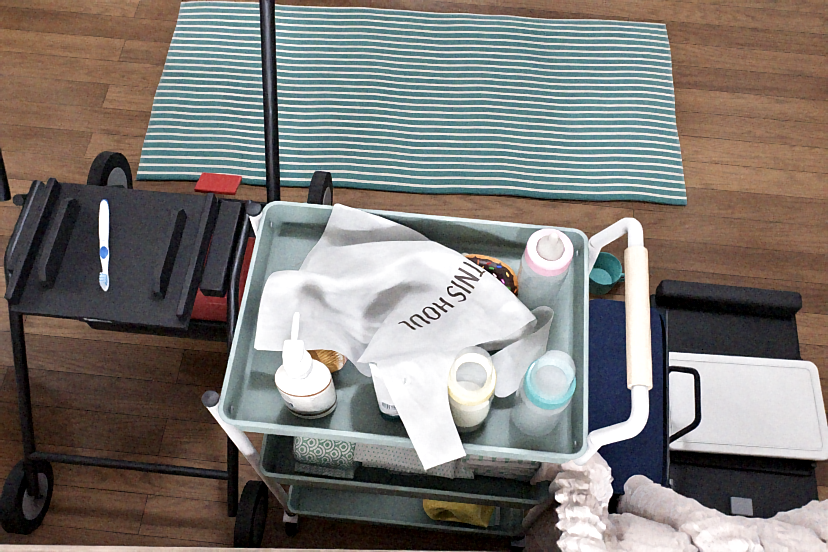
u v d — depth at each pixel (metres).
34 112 2.115
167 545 1.619
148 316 1.308
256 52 2.211
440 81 2.174
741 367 1.684
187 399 1.760
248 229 1.414
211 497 1.664
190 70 2.170
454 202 2.007
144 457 1.700
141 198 1.412
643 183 2.024
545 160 2.058
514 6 2.319
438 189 2.010
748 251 1.956
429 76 2.182
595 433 0.912
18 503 1.525
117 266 1.349
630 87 2.172
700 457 1.644
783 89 2.192
